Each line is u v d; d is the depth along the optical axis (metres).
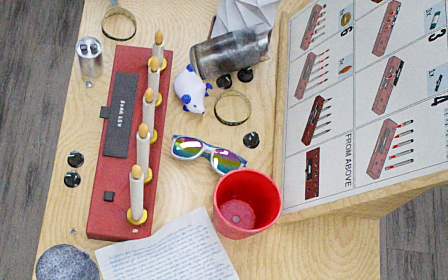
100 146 0.747
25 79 1.812
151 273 0.728
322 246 0.741
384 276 1.608
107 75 0.824
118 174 0.734
